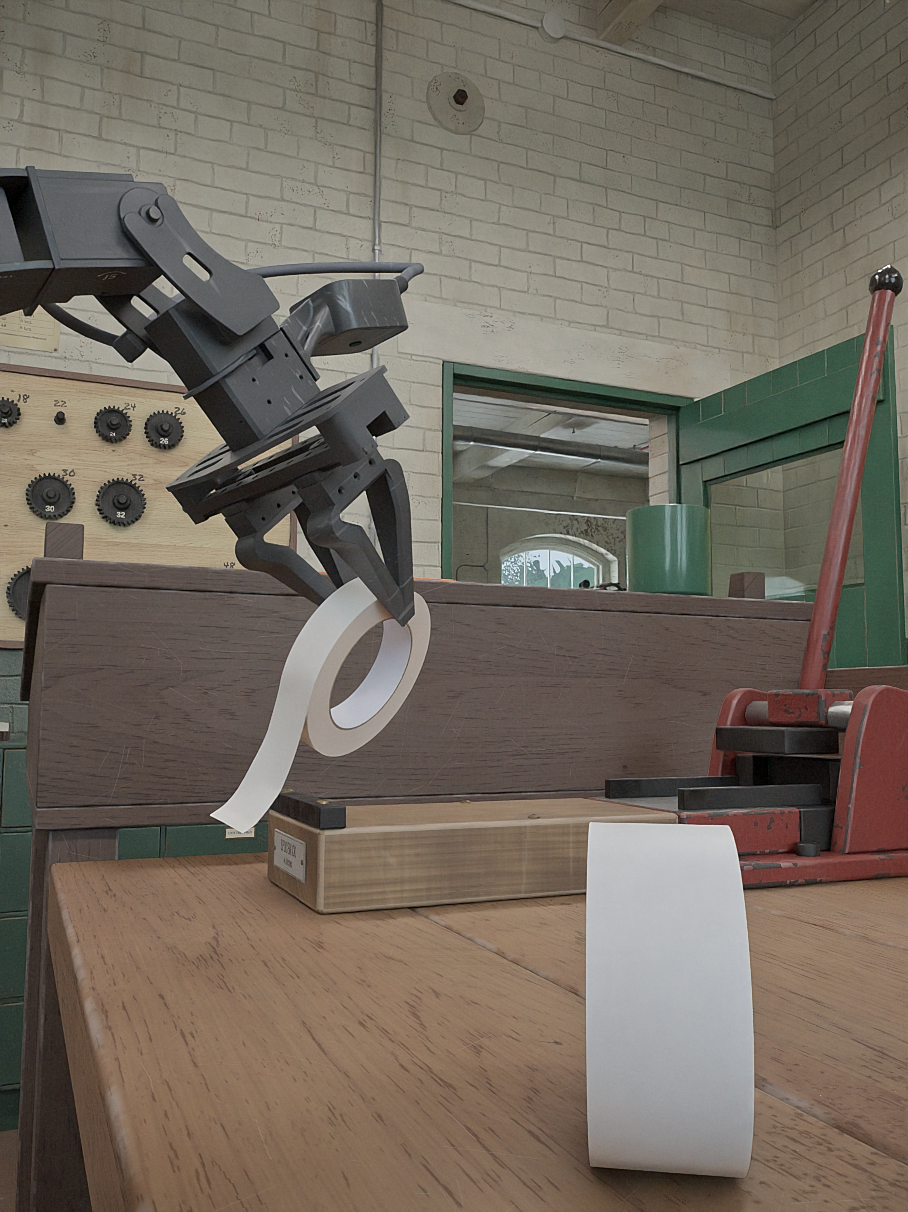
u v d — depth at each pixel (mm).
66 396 2845
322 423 426
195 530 2954
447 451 3311
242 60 3151
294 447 495
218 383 458
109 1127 282
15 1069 2316
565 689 921
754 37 4006
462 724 877
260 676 811
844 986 409
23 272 399
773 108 4004
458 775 871
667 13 3842
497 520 13207
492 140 3485
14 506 2765
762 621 1017
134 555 2880
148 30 3041
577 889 604
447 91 3407
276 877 626
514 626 906
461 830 578
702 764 973
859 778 675
